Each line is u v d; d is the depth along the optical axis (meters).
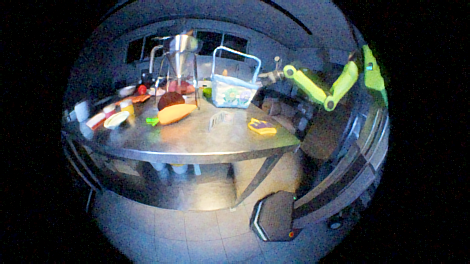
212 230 0.465
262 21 1.195
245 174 1.077
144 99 0.315
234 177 1.025
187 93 0.526
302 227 0.249
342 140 0.936
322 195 0.260
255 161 1.290
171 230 0.368
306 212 0.294
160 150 0.135
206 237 0.394
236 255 0.238
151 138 0.154
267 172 0.326
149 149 0.129
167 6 0.540
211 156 0.159
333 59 0.796
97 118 0.130
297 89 2.229
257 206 0.635
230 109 0.364
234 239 0.395
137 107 0.277
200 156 0.154
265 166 0.324
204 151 0.155
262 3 0.567
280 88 2.912
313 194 0.346
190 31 1.242
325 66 1.122
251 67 2.360
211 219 0.563
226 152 0.161
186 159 0.151
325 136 1.046
